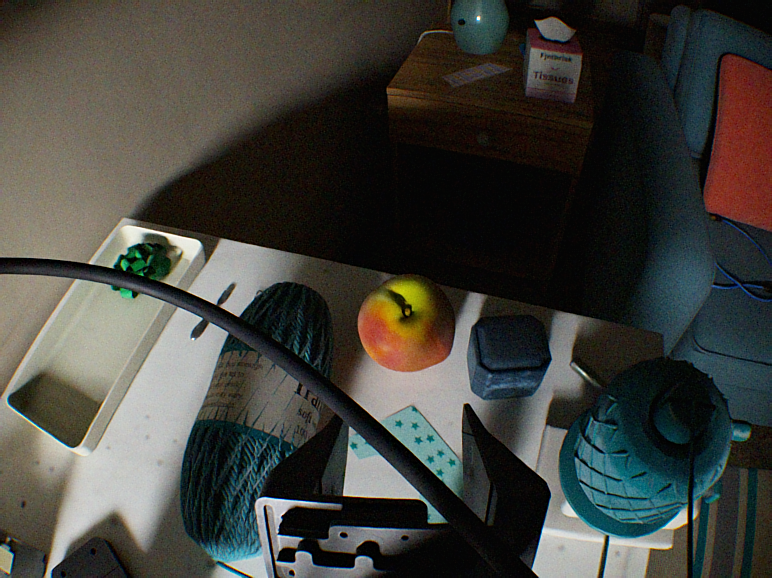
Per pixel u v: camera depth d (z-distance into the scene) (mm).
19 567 244
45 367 398
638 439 219
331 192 1237
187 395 388
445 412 375
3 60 313
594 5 2601
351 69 1164
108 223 532
